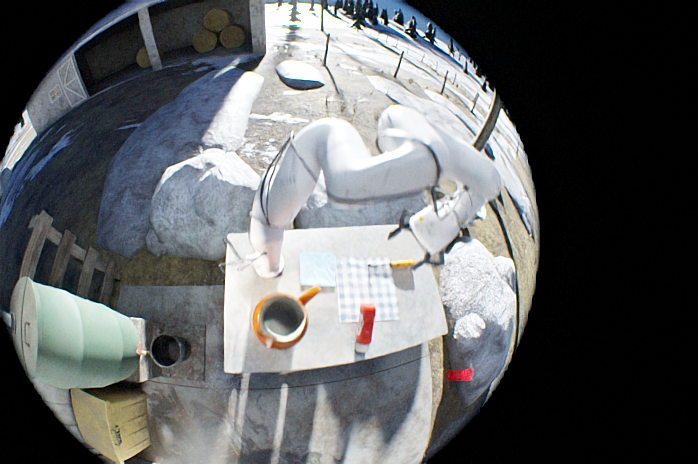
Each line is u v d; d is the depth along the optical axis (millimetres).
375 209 1603
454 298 1349
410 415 1031
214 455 988
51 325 476
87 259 1302
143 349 1174
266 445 1051
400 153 200
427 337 589
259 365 595
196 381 1322
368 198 255
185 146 2565
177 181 1557
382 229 840
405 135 202
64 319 568
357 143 260
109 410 739
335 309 679
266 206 406
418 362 1277
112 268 1622
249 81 3738
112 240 1943
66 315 592
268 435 1098
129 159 2574
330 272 746
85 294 1228
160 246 1786
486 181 213
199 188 1463
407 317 640
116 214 2064
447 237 335
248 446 1047
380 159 215
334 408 1183
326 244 812
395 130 223
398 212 1585
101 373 691
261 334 434
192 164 1552
